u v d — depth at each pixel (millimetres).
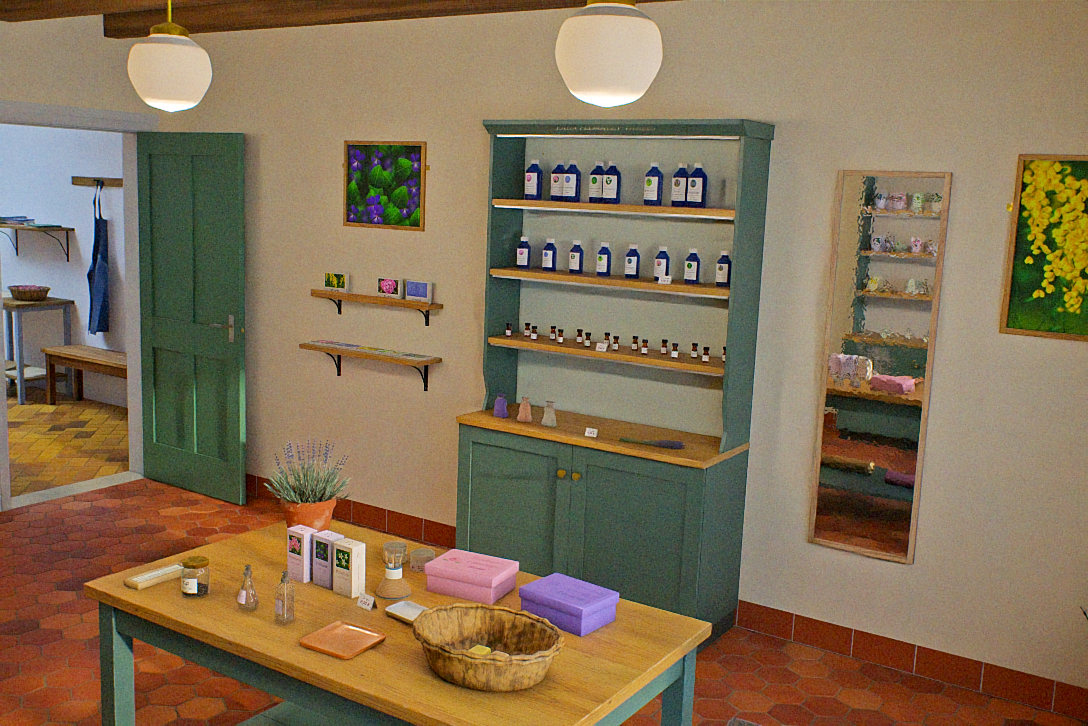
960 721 3864
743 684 4089
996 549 4008
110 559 5143
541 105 4886
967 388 4001
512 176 4877
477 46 5044
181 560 2961
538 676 2266
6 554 5153
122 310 8373
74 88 5858
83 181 8433
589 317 4849
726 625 4568
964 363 3997
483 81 5047
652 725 3745
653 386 4708
